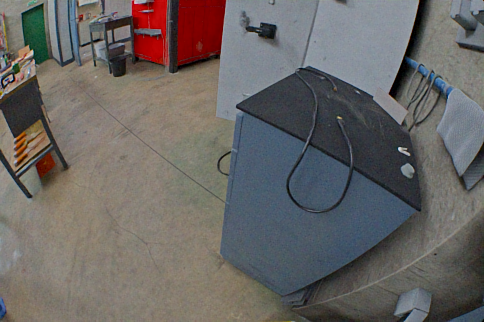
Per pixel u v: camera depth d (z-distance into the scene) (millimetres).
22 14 1779
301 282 595
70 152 1285
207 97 2090
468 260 146
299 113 360
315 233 416
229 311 758
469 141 153
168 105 1900
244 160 424
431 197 291
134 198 1123
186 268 887
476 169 150
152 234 985
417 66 495
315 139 307
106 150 1366
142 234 972
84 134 1460
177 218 1082
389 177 268
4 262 460
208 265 917
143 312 675
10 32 1671
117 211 1036
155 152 1423
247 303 797
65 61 2877
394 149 332
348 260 397
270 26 943
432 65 441
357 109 429
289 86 448
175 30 2096
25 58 987
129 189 1161
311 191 360
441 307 215
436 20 374
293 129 318
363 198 296
